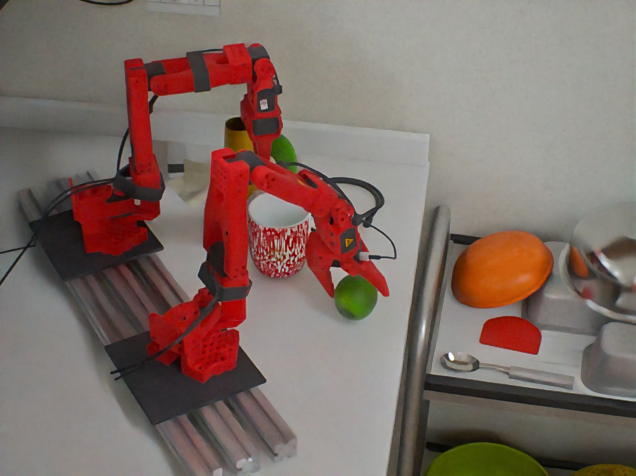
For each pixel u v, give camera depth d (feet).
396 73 5.455
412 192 5.450
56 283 4.805
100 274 4.823
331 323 4.646
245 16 5.386
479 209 5.863
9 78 5.797
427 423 6.875
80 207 4.718
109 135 5.806
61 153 5.665
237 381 4.179
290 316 4.675
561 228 5.857
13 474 3.902
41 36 5.614
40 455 3.985
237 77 4.554
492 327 5.342
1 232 5.097
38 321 4.596
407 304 4.758
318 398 4.284
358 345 4.539
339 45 5.409
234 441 3.977
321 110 5.645
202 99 5.708
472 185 5.780
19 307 4.665
